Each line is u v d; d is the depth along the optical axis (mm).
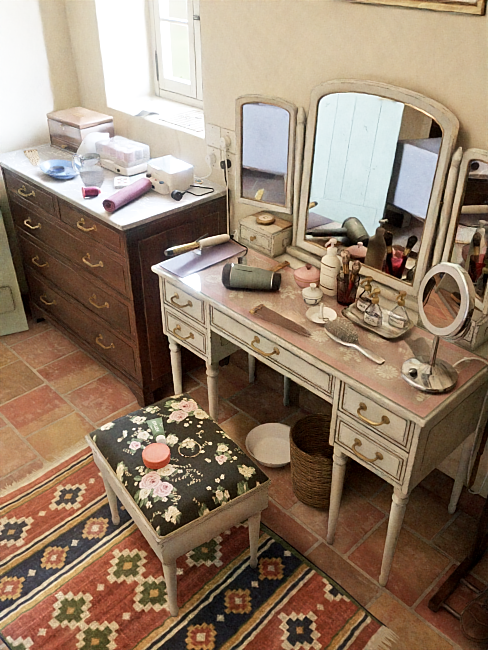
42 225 2752
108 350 2756
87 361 3002
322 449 2354
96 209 2310
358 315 1920
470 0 1554
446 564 2069
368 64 1838
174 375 2461
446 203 1744
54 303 2996
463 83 1653
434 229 1815
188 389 2826
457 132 1675
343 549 2117
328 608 1928
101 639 1843
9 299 3051
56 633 1858
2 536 2147
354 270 1879
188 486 1735
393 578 2025
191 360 2795
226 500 1741
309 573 2030
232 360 2980
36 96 2934
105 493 2308
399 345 1803
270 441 2532
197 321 2160
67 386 2842
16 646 1825
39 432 2589
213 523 1753
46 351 3068
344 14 1832
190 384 2856
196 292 2057
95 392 2807
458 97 1678
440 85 1701
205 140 2513
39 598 1953
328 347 1794
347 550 2114
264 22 2060
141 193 2392
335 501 1998
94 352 2865
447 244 1793
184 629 1870
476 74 1619
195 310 2135
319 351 1777
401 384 1653
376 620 1897
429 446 1668
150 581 2004
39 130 3013
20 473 2399
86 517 2216
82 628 1872
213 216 2517
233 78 2264
